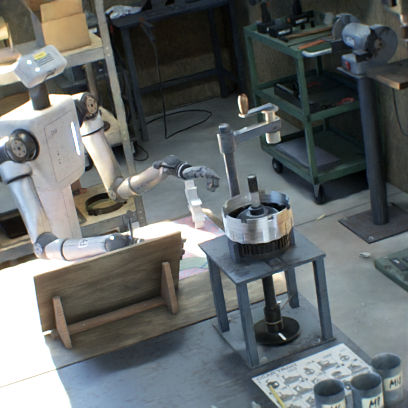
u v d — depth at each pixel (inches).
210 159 258.22
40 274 111.47
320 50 208.11
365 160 225.61
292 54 208.51
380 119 218.79
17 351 118.42
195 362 110.28
